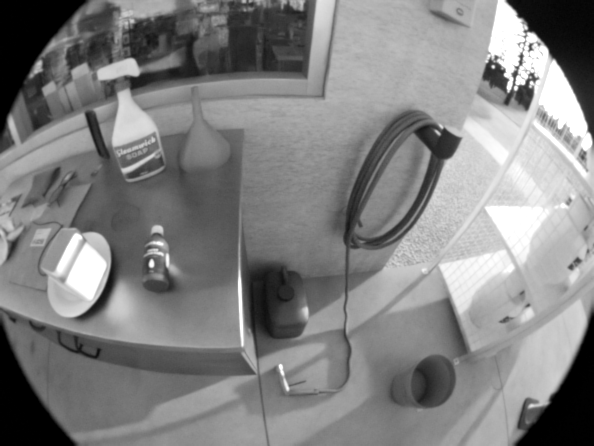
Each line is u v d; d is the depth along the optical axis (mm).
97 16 2391
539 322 537
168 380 906
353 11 396
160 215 390
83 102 639
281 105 598
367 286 1363
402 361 1068
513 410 702
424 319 1230
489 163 2765
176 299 297
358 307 1274
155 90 512
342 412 894
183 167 468
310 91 598
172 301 294
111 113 508
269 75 581
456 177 2280
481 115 4997
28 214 349
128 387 819
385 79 555
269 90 581
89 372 789
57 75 3963
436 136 536
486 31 365
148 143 400
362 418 869
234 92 569
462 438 689
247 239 1027
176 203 411
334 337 1156
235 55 2657
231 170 482
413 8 368
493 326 927
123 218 377
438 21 387
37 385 529
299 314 999
